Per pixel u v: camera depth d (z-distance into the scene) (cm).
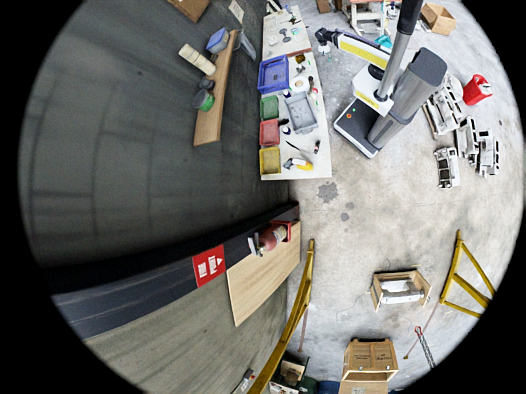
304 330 143.1
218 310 57.1
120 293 15.2
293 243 149.1
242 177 95.0
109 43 17.5
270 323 112.0
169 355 21.5
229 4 73.1
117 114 28.0
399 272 103.9
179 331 32.5
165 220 44.4
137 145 36.0
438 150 95.9
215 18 62.7
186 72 52.4
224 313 60.3
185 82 52.8
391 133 79.0
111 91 24.3
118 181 29.5
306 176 97.4
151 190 40.6
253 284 85.2
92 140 21.3
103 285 12.3
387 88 47.6
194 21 47.6
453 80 70.6
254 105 114.2
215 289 59.9
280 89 111.2
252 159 108.1
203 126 57.4
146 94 36.8
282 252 125.7
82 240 15.6
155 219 40.6
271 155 110.3
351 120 132.0
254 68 115.9
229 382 35.3
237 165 90.7
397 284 95.6
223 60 58.7
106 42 16.3
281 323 142.1
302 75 104.6
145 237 35.6
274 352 52.1
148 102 38.2
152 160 41.6
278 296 137.7
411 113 52.0
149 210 39.0
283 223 89.2
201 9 48.3
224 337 53.2
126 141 32.1
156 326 25.4
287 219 131.0
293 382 85.6
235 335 61.9
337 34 54.8
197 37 53.7
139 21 23.4
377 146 114.3
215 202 71.0
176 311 36.2
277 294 135.3
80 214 16.8
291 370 110.5
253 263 88.4
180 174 53.1
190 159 58.2
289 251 139.3
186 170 56.0
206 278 41.7
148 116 39.0
